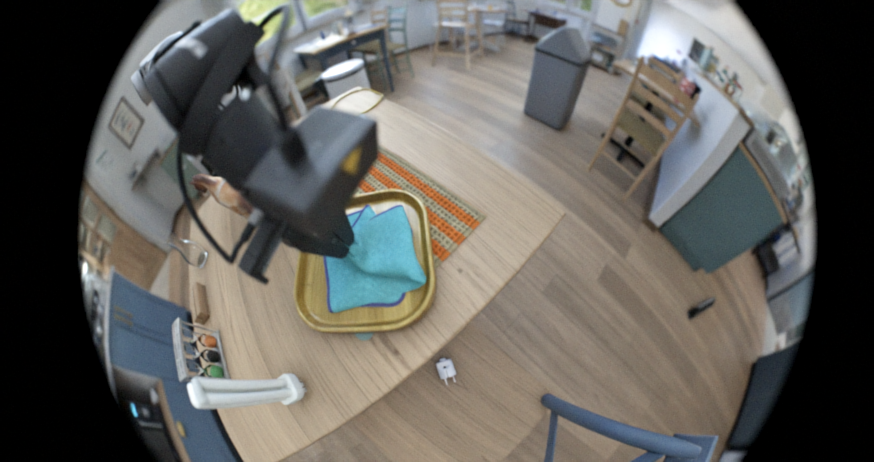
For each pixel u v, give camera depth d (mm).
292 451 145
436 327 236
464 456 338
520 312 927
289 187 78
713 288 806
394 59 2064
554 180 1289
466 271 267
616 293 922
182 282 999
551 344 844
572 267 1012
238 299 249
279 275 270
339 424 177
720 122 395
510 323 906
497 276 262
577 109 1762
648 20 1893
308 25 1474
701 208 694
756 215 312
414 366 215
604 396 682
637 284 929
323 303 237
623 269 980
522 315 920
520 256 273
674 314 803
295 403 183
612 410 635
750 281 690
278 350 217
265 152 102
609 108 1848
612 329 837
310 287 247
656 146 852
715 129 450
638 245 1041
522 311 928
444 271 268
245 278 267
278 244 143
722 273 837
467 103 1760
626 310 872
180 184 68
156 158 826
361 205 304
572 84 1158
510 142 1471
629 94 756
